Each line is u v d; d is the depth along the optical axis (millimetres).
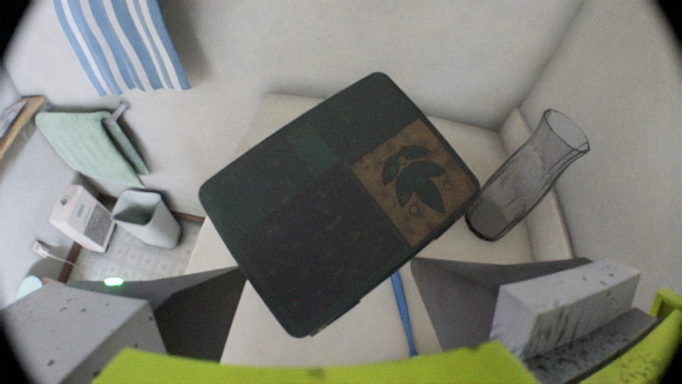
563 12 285
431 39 391
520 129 437
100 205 968
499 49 376
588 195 275
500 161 470
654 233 161
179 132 660
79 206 826
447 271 69
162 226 950
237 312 288
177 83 415
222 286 77
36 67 429
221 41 430
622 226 210
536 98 409
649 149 175
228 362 253
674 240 132
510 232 382
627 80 200
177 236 1085
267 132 455
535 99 412
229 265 319
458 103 489
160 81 426
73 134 547
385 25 384
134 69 376
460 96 474
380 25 385
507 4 309
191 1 358
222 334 72
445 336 68
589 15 246
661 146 157
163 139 692
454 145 479
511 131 468
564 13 286
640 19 152
